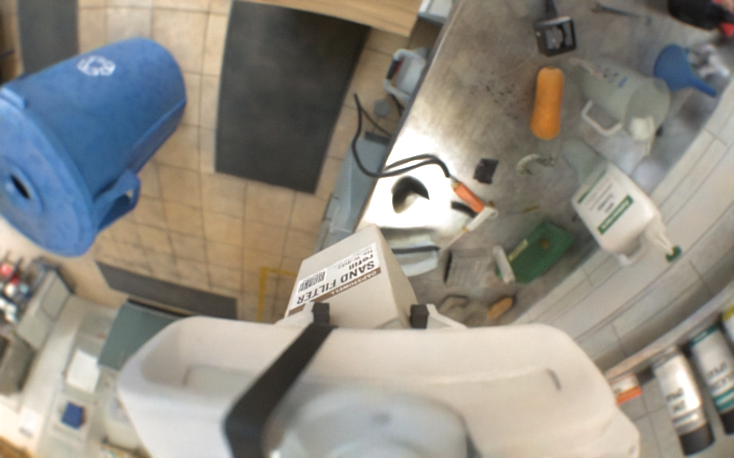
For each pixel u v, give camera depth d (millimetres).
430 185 591
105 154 672
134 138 834
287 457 74
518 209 644
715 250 336
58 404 1635
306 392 91
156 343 95
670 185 459
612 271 592
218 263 2110
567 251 739
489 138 513
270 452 63
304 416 71
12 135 394
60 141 478
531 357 106
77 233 669
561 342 115
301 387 94
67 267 2145
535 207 633
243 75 1156
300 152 1477
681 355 304
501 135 507
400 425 71
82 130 564
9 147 413
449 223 670
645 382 413
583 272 683
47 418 1514
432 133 506
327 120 1357
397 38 1087
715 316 259
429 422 71
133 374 71
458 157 543
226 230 1861
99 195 680
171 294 2433
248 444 59
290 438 72
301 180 1605
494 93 448
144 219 1745
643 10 291
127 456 1702
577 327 627
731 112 291
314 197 1700
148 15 866
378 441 71
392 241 707
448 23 373
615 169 500
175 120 1166
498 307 906
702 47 288
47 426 1460
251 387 75
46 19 674
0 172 442
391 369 103
